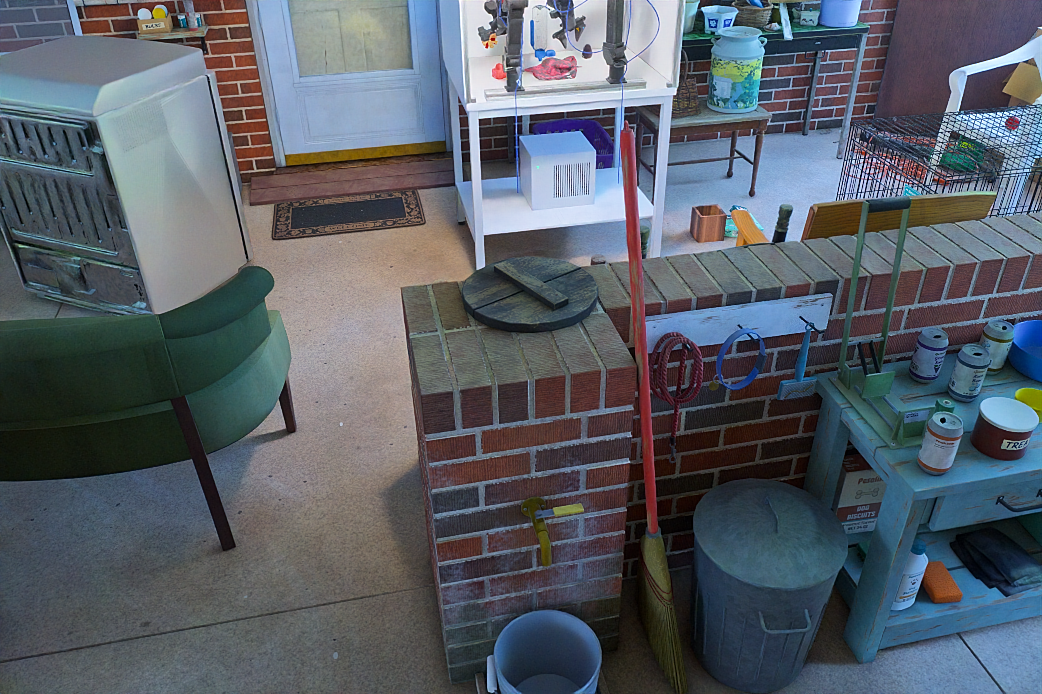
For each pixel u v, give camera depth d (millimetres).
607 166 4405
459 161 4037
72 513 2555
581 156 3709
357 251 3994
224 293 2158
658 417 2014
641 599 2126
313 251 4001
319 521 2511
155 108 3172
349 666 2092
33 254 3517
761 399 2058
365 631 2178
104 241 3283
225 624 2204
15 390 2029
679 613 2211
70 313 3552
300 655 2121
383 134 4750
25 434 2193
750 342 1951
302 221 4260
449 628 1930
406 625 2192
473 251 3976
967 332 2083
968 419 1885
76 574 2354
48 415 2079
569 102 3342
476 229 3565
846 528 2249
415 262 3891
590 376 1626
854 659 2086
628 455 1759
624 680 2047
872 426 1864
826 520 1903
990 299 2040
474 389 1583
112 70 3117
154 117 3192
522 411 1635
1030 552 2200
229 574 2345
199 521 2519
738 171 4756
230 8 4214
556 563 1889
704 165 4839
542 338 1720
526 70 3629
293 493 2614
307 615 2224
